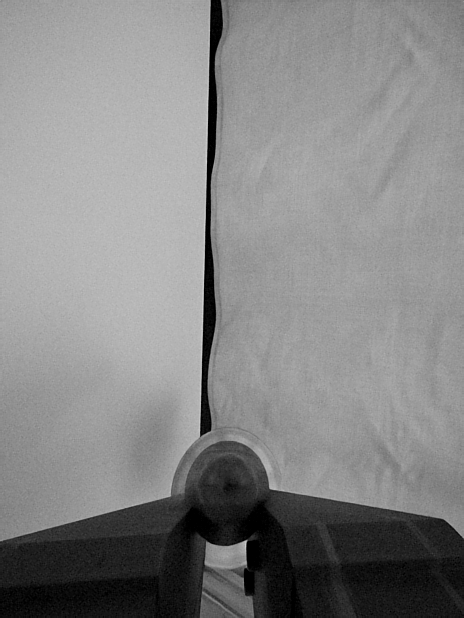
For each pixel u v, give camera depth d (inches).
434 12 9.12
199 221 12.87
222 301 14.57
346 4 10.21
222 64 12.88
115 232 8.66
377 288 10.63
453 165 9.03
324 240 11.24
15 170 6.15
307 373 12.18
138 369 10.00
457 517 10.05
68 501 7.91
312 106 11.29
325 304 11.83
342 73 10.63
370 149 10.11
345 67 10.56
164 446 11.74
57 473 7.55
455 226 9.11
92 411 8.39
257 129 12.54
